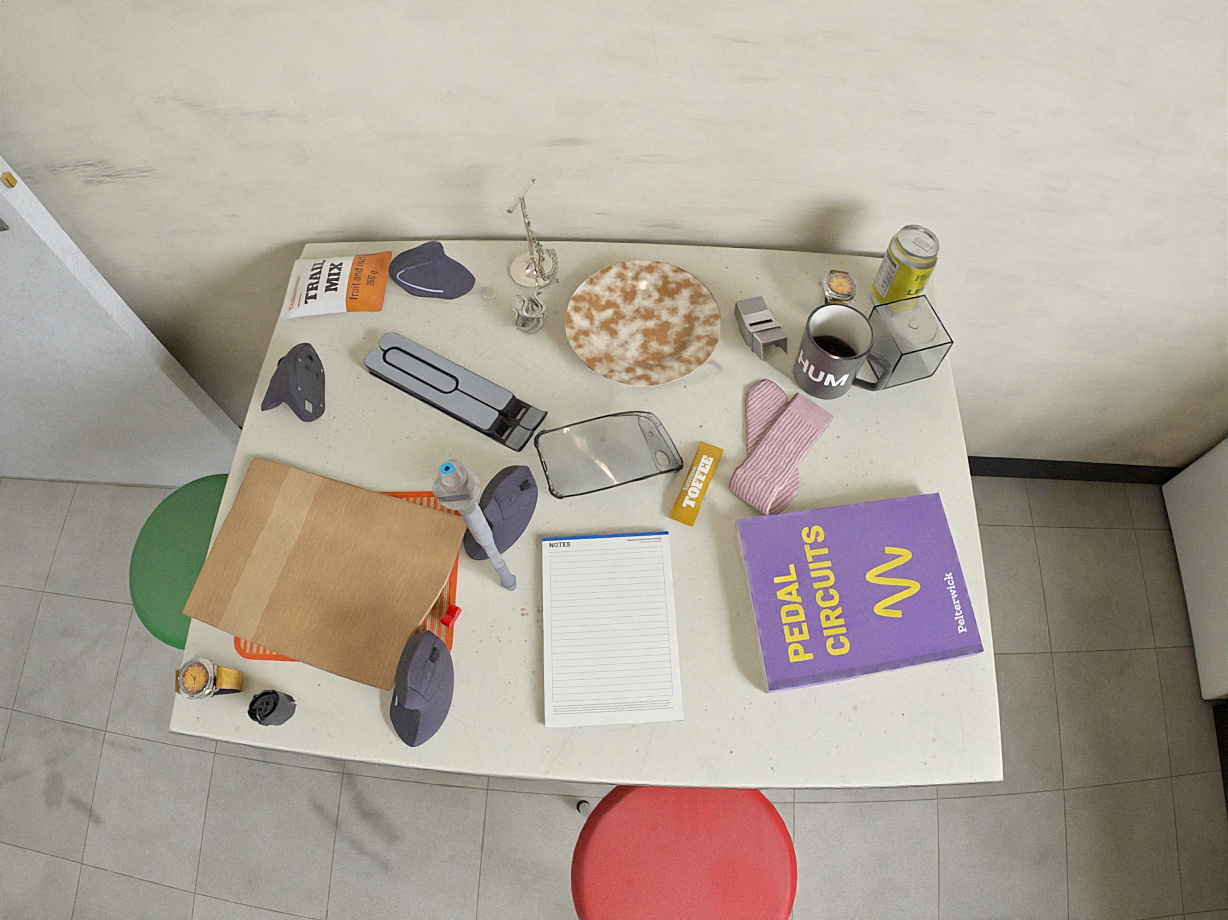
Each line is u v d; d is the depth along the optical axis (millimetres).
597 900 873
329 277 941
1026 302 1063
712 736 710
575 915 1254
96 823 1297
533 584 781
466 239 1026
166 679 1443
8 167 743
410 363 886
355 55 738
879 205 916
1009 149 799
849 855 1291
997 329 1135
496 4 682
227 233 1011
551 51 737
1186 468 1475
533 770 697
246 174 902
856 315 823
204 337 1271
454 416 870
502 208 967
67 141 817
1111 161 783
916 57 702
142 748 1374
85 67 713
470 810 1341
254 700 687
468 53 740
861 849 1295
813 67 733
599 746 707
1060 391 1286
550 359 906
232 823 1315
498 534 774
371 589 768
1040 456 1536
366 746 705
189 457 1475
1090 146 769
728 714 719
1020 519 1590
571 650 743
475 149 871
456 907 1258
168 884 1251
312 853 1296
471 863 1296
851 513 790
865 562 765
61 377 1170
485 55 742
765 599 749
